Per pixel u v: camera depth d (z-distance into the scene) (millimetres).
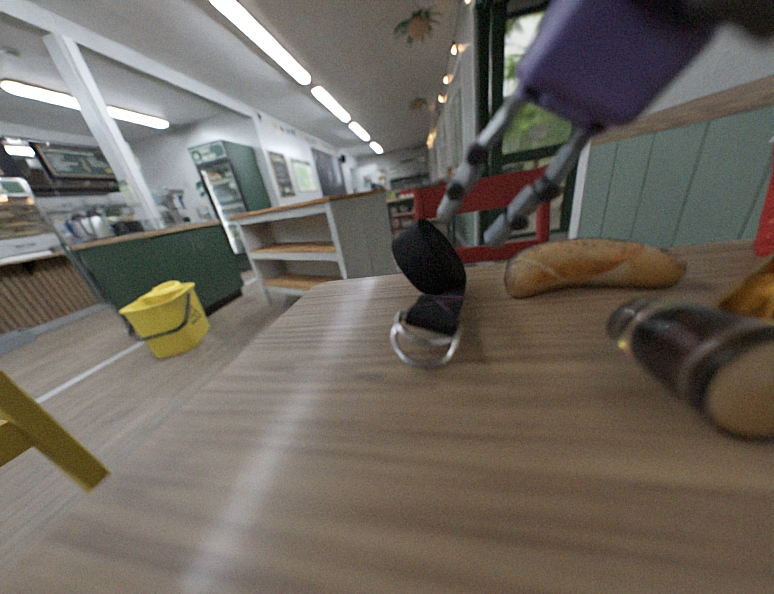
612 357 146
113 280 2098
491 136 143
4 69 2083
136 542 99
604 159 696
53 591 89
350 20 2233
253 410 155
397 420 131
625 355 146
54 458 337
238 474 118
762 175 379
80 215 1959
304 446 126
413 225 236
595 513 84
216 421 152
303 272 2281
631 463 95
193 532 99
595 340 162
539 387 135
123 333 2313
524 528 83
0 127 2864
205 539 96
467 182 163
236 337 1838
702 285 201
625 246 212
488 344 177
